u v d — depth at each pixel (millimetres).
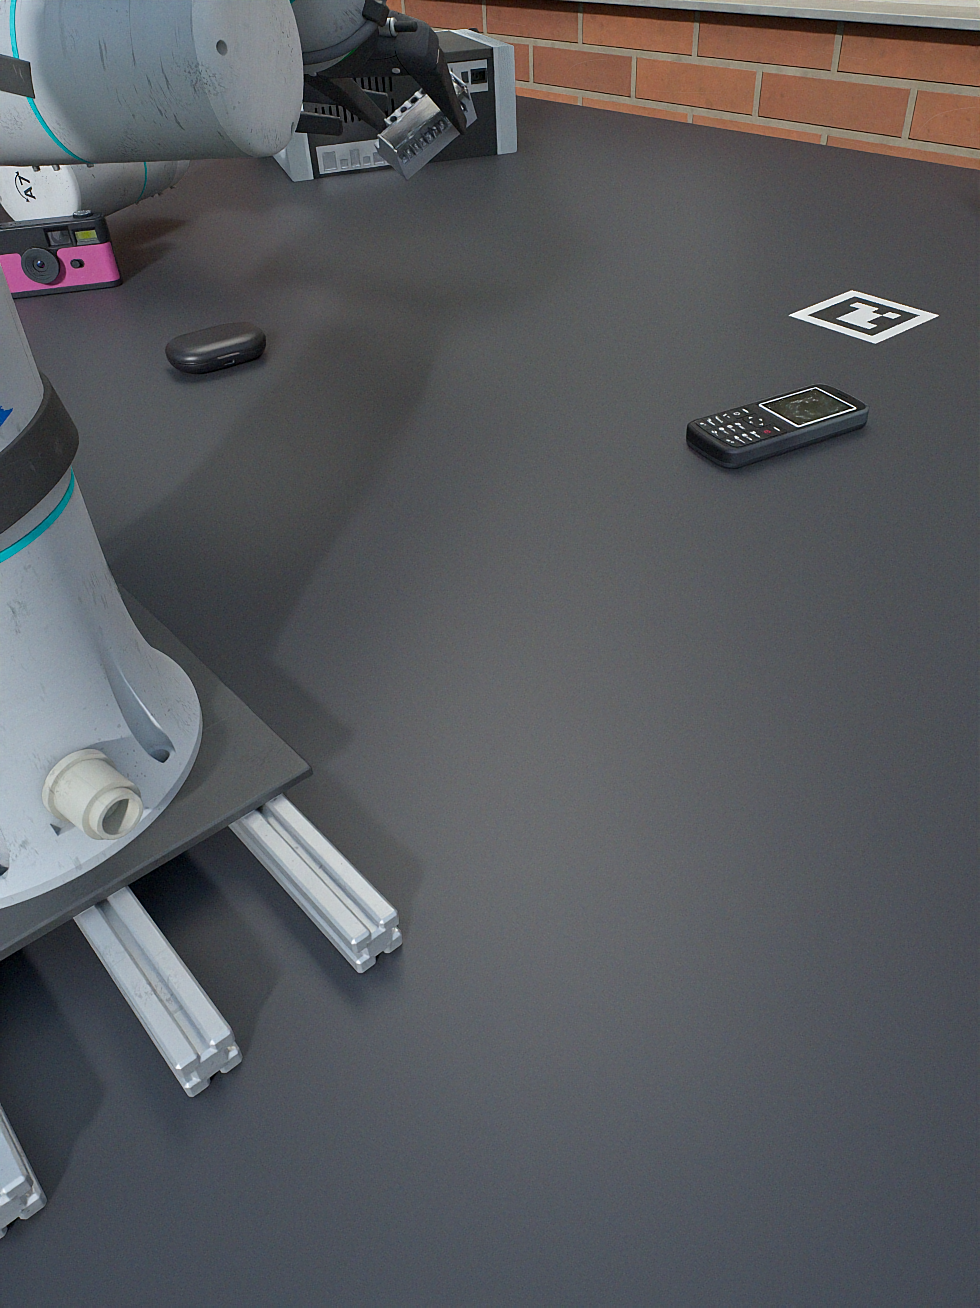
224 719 427
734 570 543
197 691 443
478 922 371
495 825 408
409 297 907
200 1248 288
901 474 616
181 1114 319
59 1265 286
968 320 804
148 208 1191
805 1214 287
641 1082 320
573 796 418
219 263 1011
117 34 491
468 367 776
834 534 566
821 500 596
